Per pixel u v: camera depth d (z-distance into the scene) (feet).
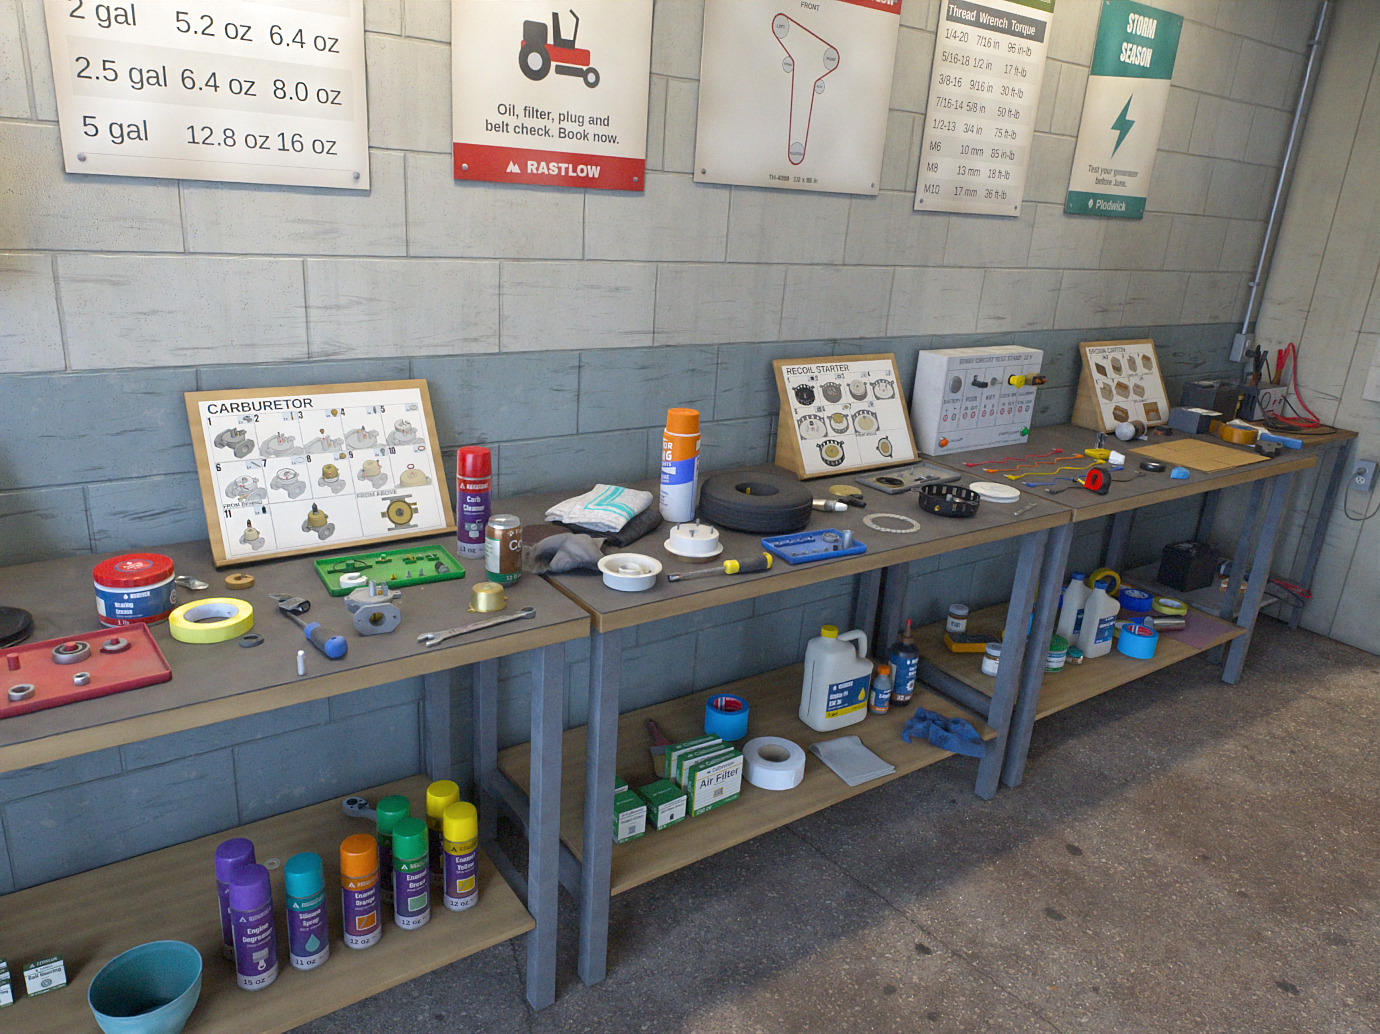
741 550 6.710
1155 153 10.934
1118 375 11.398
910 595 10.772
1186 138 11.227
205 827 6.821
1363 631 12.938
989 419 9.952
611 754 6.130
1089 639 10.365
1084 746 10.121
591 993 6.608
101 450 5.749
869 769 8.045
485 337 6.944
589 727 6.102
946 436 9.630
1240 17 11.133
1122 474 9.415
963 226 9.489
